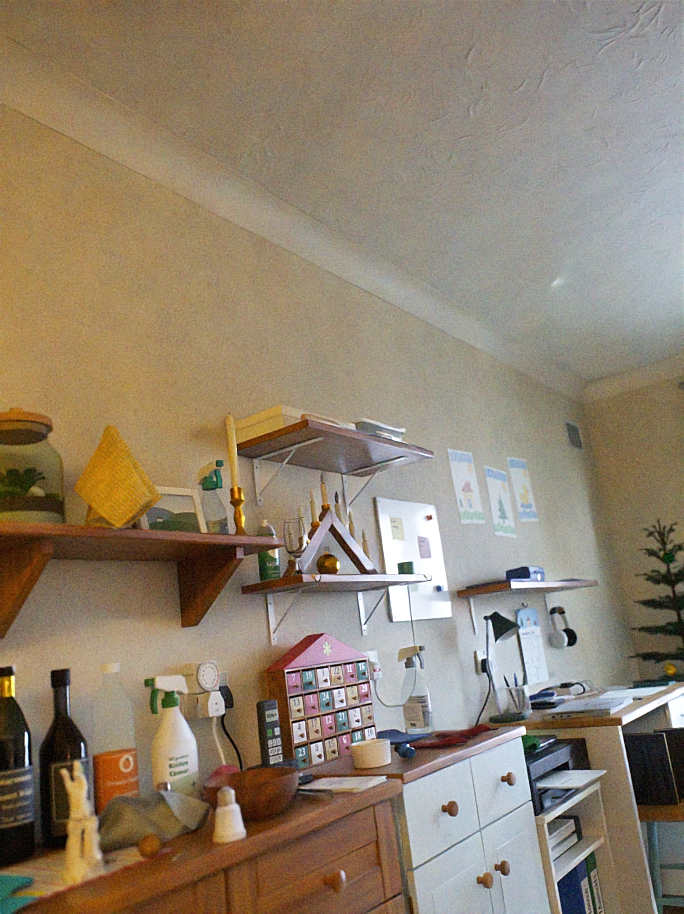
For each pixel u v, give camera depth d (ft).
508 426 11.623
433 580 8.605
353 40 5.670
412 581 7.115
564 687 10.469
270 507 6.720
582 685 10.391
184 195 6.792
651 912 7.280
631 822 7.488
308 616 6.772
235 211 7.311
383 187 7.563
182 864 3.438
